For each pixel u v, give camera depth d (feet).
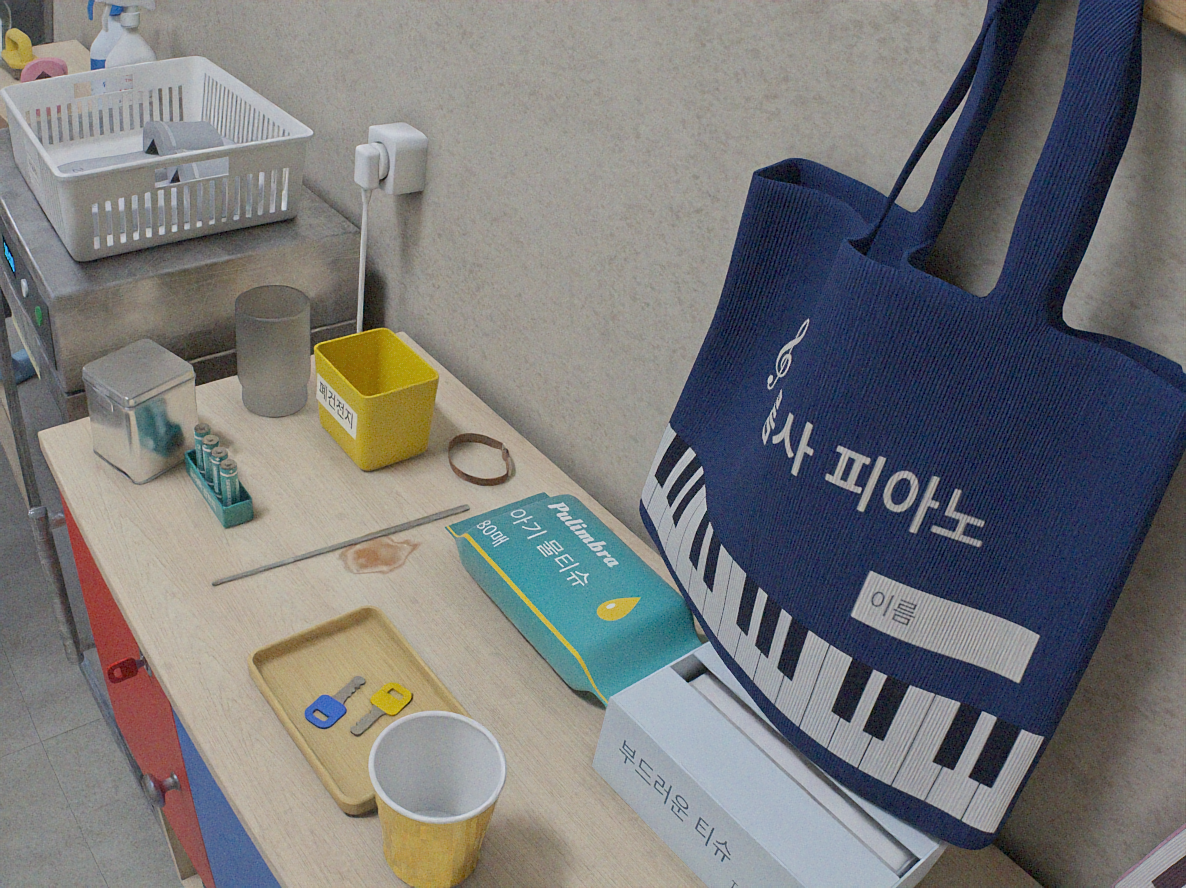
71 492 2.615
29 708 5.284
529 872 1.939
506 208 2.974
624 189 2.556
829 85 1.984
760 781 1.912
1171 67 1.427
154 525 2.571
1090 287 1.677
